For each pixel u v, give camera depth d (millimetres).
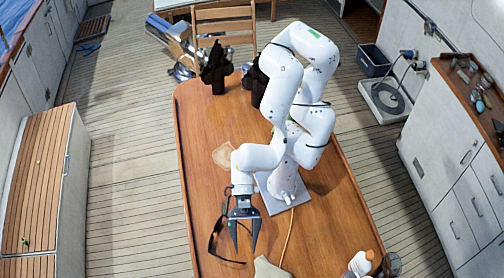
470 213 1378
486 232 1227
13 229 1328
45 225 1369
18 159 1628
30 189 1505
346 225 1103
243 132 1374
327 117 855
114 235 1829
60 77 2765
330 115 859
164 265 1732
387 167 2172
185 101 1491
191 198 1173
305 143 922
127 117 2456
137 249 1783
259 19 3404
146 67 2860
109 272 1675
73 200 1718
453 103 1453
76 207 1747
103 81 2754
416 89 2423
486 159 1219
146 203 1983
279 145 903
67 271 1398
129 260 1735
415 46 2306
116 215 1917
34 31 2119
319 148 895
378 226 1880
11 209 1405
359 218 1119
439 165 1665
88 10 3783
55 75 2627
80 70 2887
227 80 1586
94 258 1720
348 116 2483
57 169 1594
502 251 1077
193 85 1563
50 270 1222
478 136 1270
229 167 1262
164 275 1694
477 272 1286
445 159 1598
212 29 1932
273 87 783
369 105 2557
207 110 1454
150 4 3714
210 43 1966
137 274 1685
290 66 750
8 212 1386
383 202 1990
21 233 1319
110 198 1993
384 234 1842
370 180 2103
